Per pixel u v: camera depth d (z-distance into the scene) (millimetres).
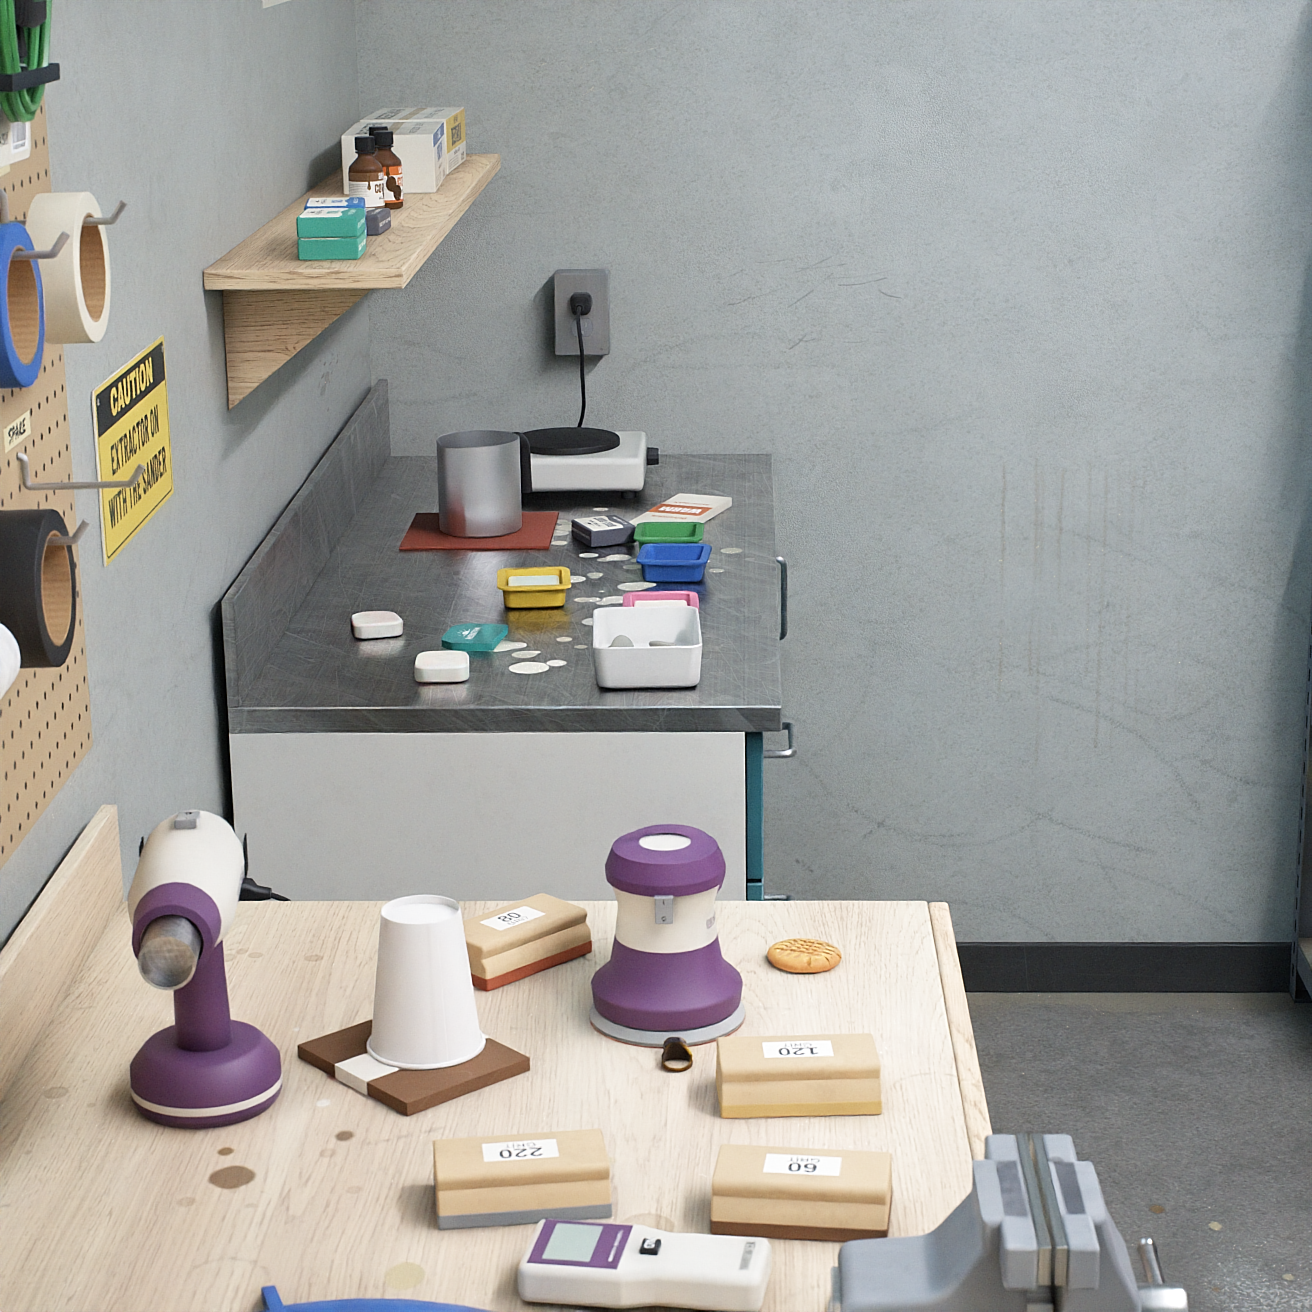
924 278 4126
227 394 3045
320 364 3704
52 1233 1819
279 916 2362
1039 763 4334
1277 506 4205
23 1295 1741
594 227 4121
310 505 3429
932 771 4344
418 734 2954
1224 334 4134
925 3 4013
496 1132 1955
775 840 4386
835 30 4028
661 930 2087
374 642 3191
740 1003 2144
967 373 4164
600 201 4110
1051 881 4389
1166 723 4309
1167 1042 4238
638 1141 1938
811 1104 1969
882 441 4198
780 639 4038
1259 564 4232
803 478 4218
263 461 3268
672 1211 1837
